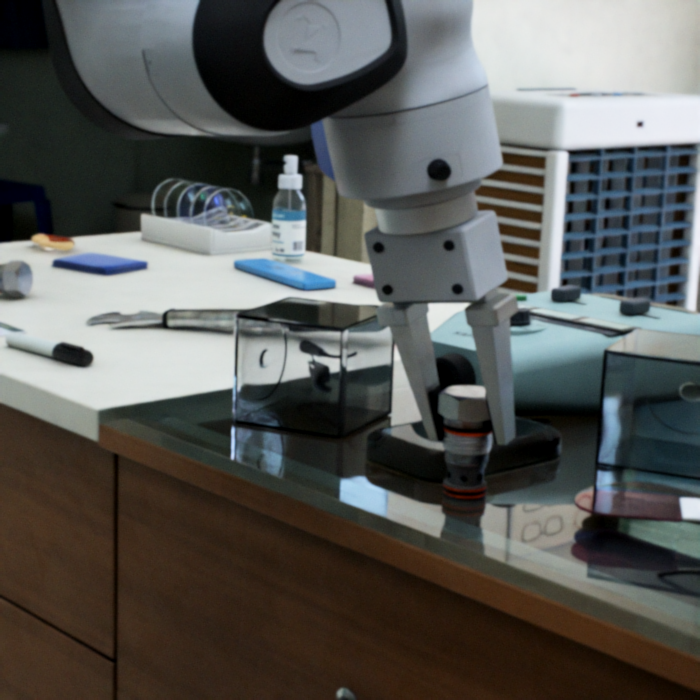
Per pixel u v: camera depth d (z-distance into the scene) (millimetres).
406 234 847
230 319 1320
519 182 3436
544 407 1063
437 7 795
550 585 812
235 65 732
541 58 3774
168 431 1069
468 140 819
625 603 791
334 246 3675
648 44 4014
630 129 3462
